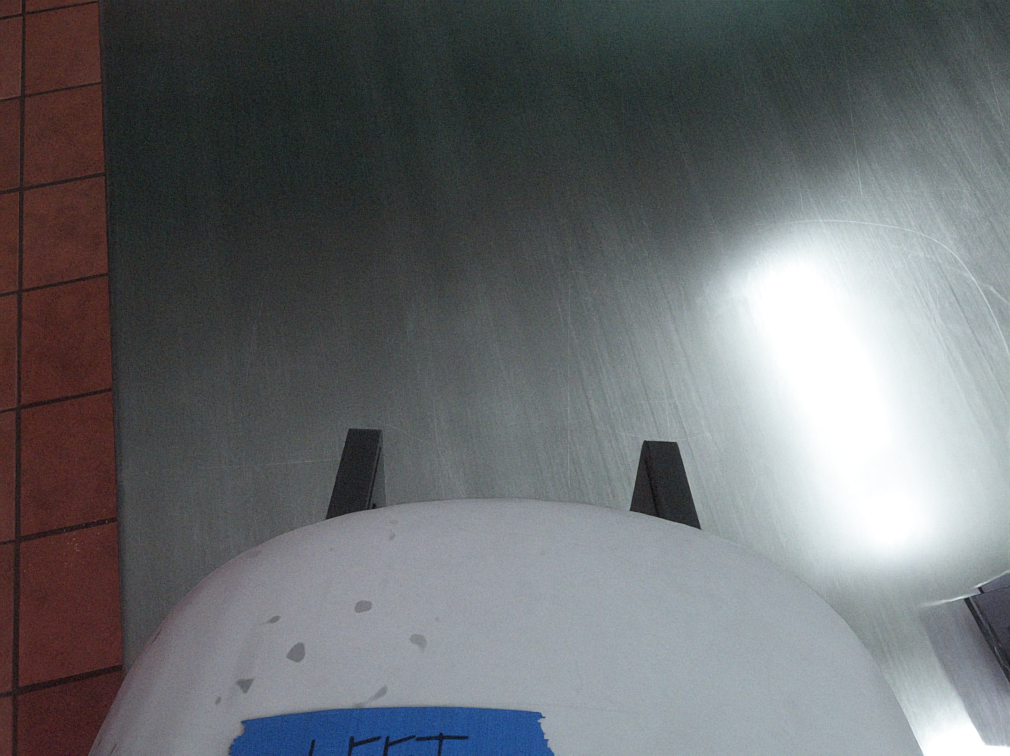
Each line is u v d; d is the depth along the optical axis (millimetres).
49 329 1276
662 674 56
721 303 259
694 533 73
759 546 229
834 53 298
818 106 289
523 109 291
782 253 266
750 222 271
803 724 57
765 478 237
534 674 55
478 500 73
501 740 50
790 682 60
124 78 300
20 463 1193
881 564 227
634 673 56
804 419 243
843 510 233
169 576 229
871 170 278
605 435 243
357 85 297
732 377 249
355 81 298
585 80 296
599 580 63
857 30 302
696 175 278
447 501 73
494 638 57
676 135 285
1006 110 287
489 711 52
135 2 315
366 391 250
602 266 265
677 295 261
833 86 292
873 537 229
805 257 265
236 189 280
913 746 65
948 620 220
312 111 293
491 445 242
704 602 63
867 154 280
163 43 307
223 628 64
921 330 254
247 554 74
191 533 234
